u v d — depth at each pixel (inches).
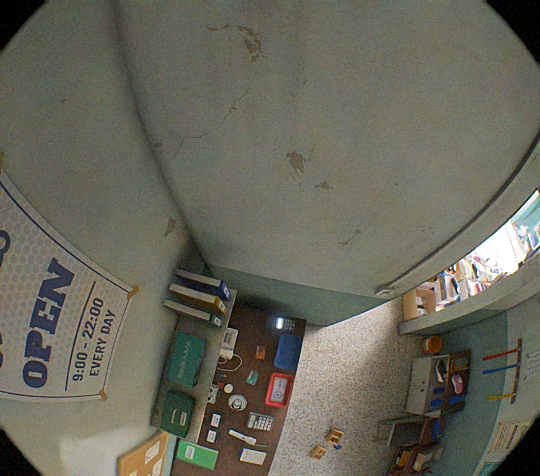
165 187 20.39
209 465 25.14
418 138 9.96
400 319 75.44
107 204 12.52
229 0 5.15
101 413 10.16
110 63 7.16
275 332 45.85
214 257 35.46
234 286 48.84
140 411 17.46
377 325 74.59
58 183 7.44
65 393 6.61
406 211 15.94
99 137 9.68
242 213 22.40
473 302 35.81
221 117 12.70
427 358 54.51
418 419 47.62
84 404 8.38
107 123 9.87
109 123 10.06
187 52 8.32
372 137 11.34
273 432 32.39
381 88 8.26
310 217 20.38
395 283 27.95
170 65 9.11
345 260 26.21
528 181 5.96
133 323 17.86
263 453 28.69
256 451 29.11
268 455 28.60
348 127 11.31
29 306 5.50
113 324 14.32
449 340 57.82
